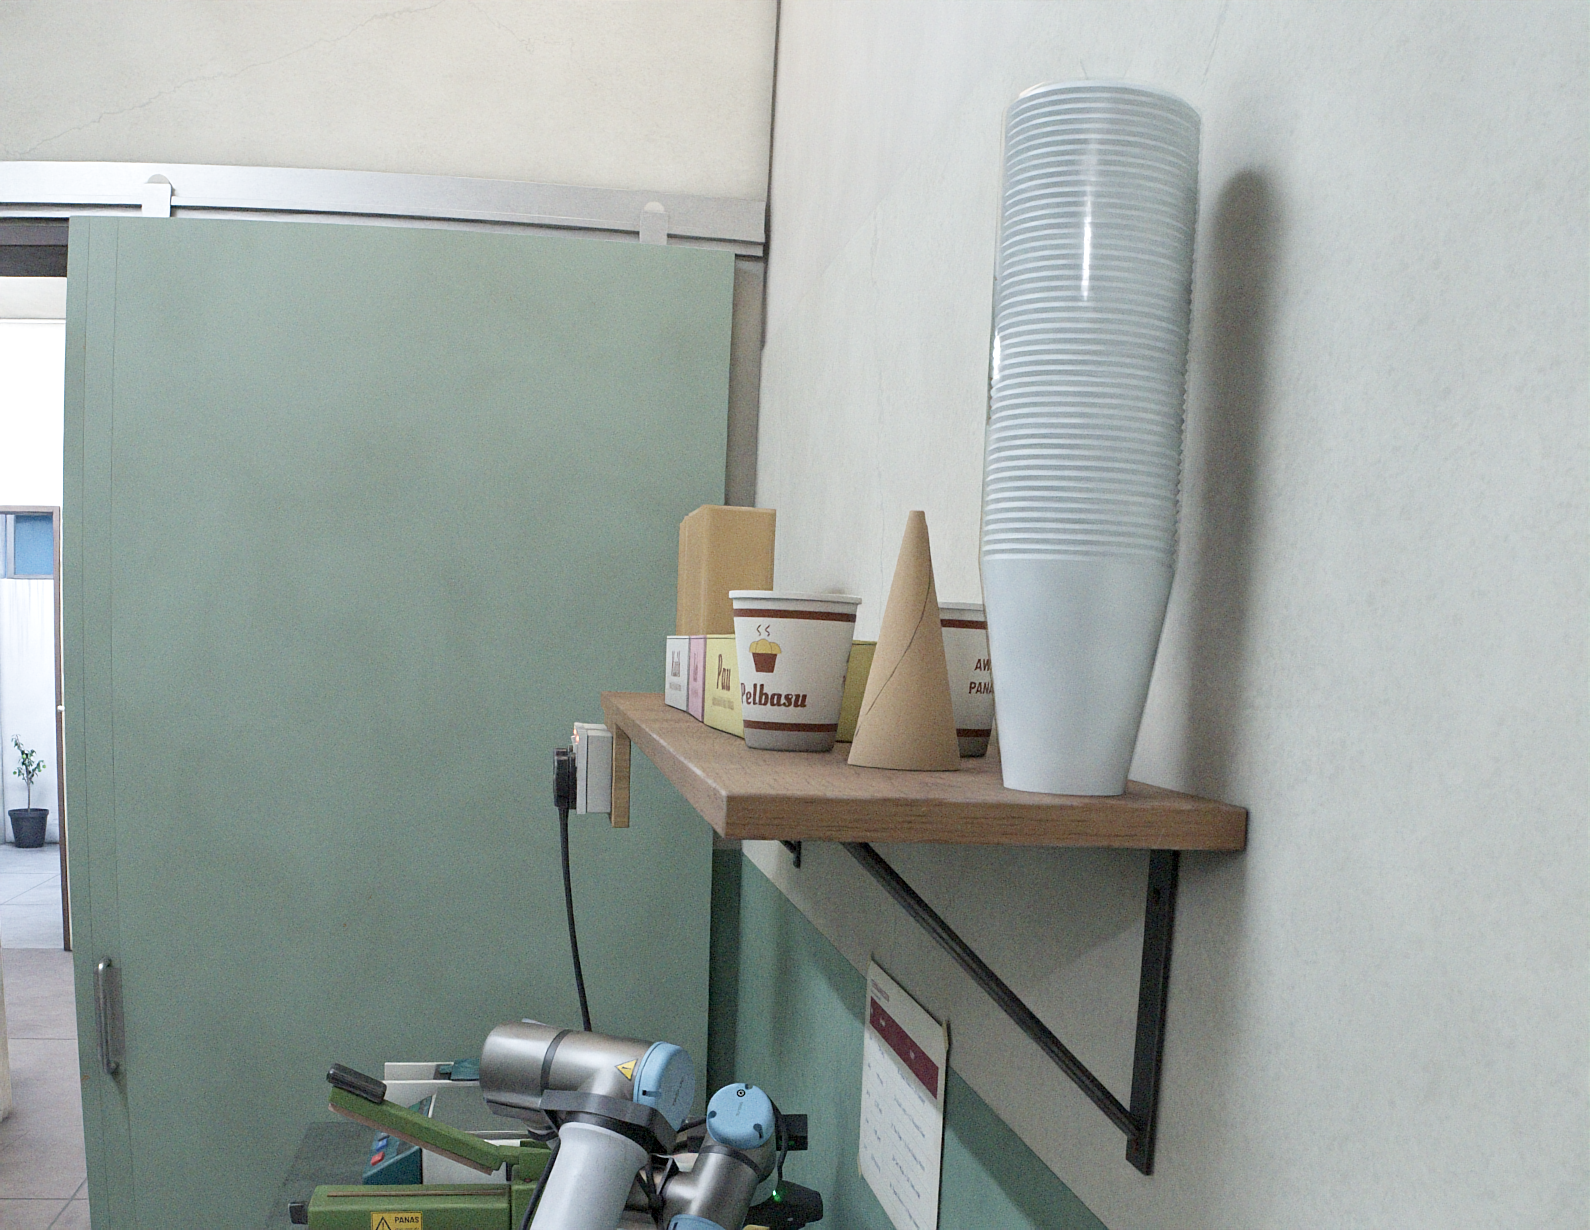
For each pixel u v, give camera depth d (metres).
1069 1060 0.795
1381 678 0.588
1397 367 0.572
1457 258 0.529
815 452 1.804
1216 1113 0.732
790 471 1.982
